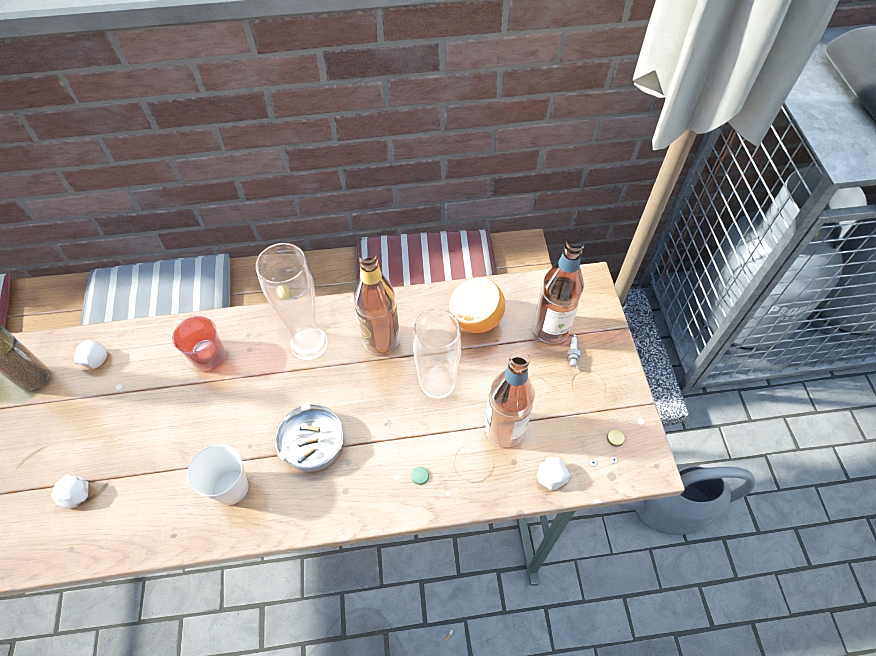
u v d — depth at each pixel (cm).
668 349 205.9
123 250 172.1
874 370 201.9
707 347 175.3
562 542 174.9
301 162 154.6
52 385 113.9
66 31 119.3
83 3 117.1
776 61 99.9
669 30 103.0
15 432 109.4
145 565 98.2
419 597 167.7
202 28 123.1
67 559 98.7
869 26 132.2
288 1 120.2
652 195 136.5
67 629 163.9
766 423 192.6
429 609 166.3
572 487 104.4
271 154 151.3
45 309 157.2
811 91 130.7
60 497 100.3
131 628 164.1
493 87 143.7
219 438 108.8
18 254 168.2
